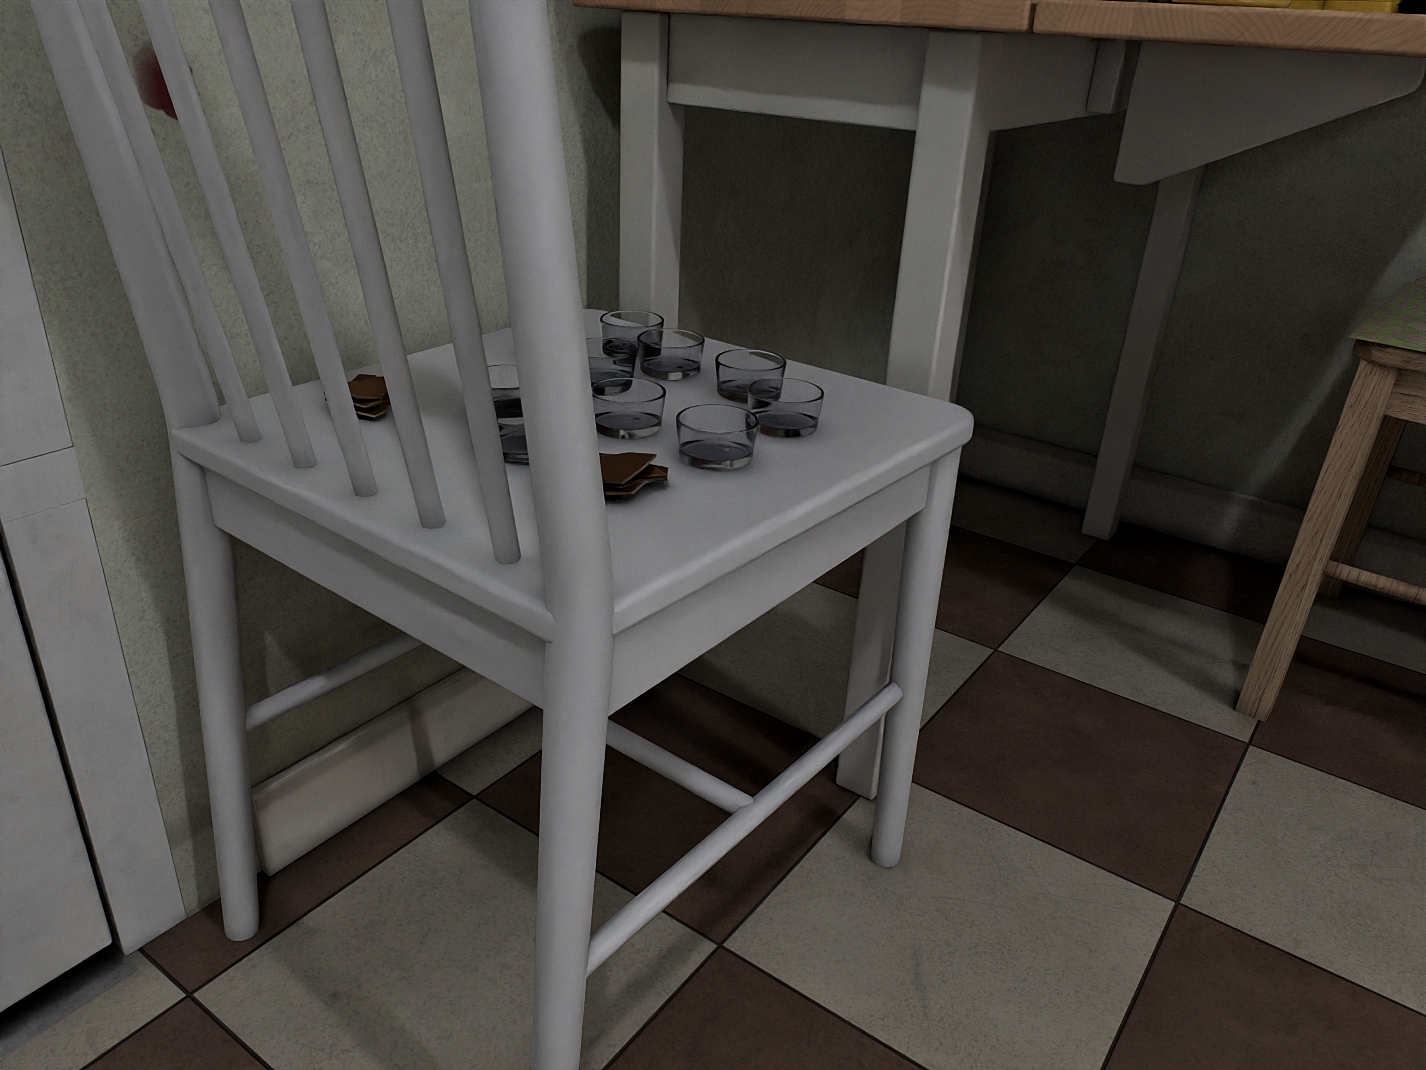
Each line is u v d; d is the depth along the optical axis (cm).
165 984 86.3
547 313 44.5
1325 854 105.9
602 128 104.9
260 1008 84.7
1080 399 172.1
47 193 66.8
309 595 92.8
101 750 81.2
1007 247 170.7
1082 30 70.4
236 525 73.7
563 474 48.5
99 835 83.2
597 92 102.9
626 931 67.2
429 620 62.3
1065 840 106.0
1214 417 161.0
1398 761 119.9
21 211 65.9
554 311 44.5
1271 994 90.3
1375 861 105.3
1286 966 93.0
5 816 76.6
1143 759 118.2
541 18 39.3
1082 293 166.2
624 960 90.5
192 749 87.8
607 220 109.5
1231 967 92.7
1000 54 81.0
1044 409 176.3
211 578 77.2
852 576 153.0
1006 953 93.0
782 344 145.5
